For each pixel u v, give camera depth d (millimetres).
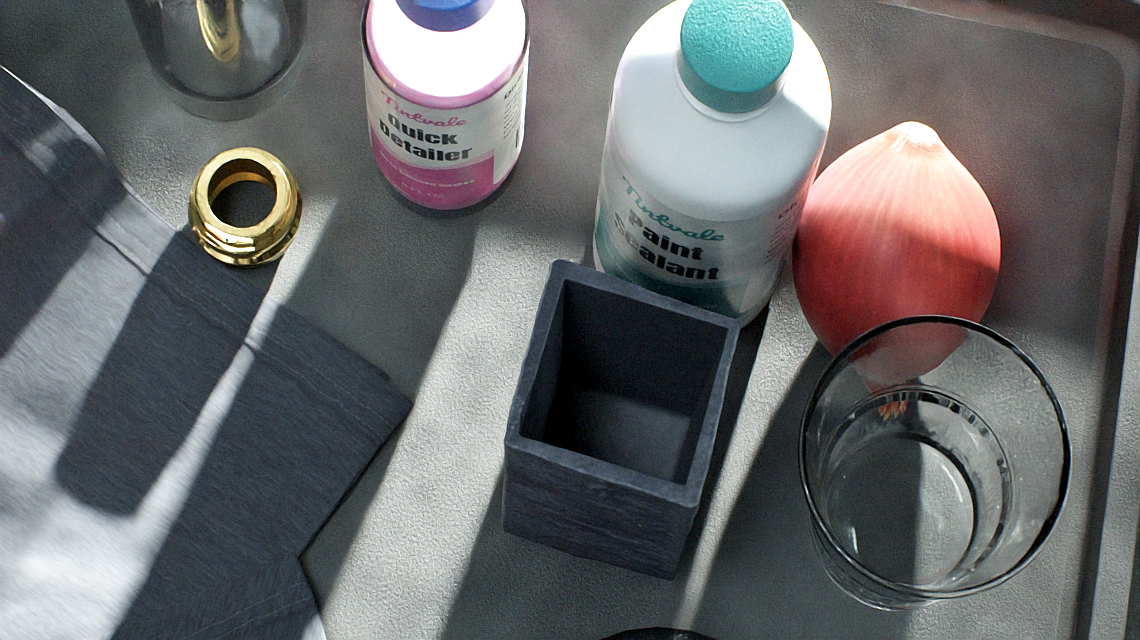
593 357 984
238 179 1035
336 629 997
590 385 1011
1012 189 1047
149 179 1038
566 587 1003
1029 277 1039
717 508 1012
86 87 1046
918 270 965
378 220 1036
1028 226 1044
